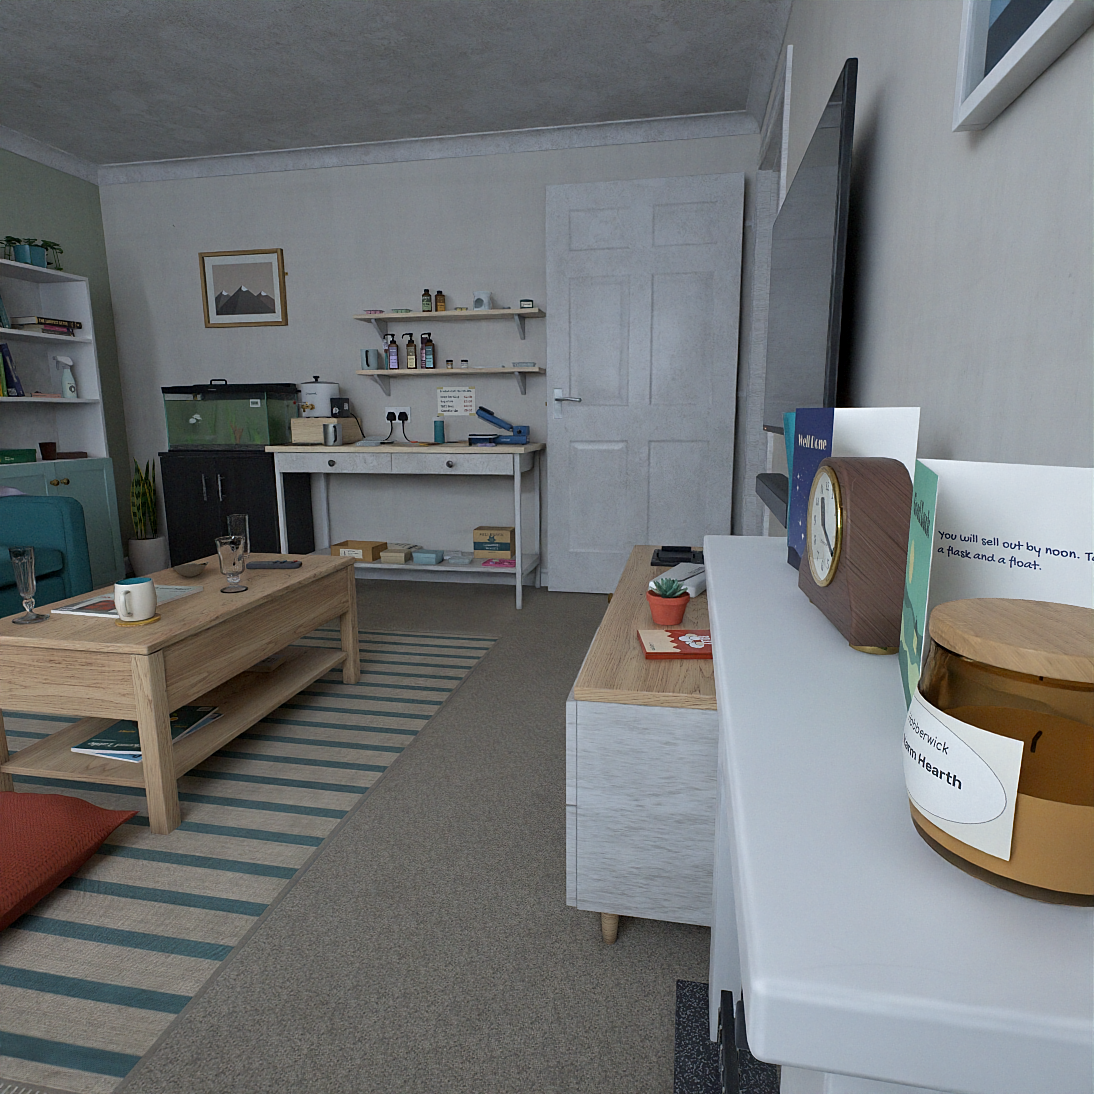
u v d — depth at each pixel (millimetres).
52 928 1297
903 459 716
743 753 358
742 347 3464
